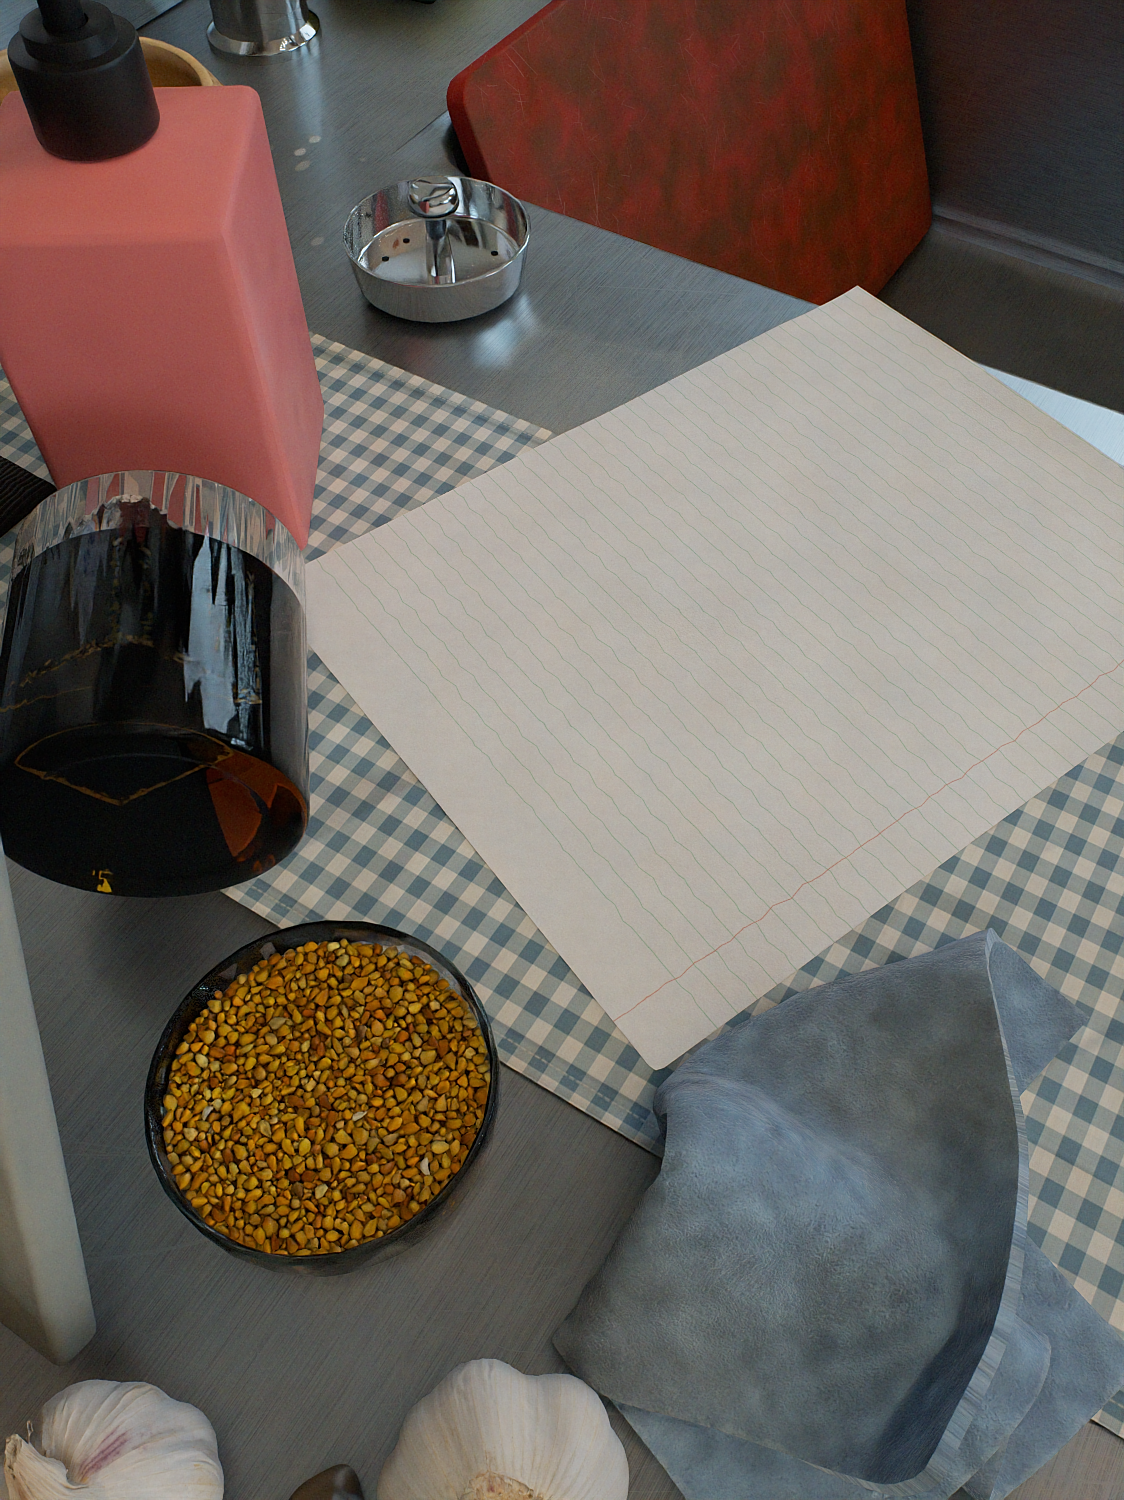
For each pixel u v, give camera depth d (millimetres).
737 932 366
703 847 382
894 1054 308
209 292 362
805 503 463
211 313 368
